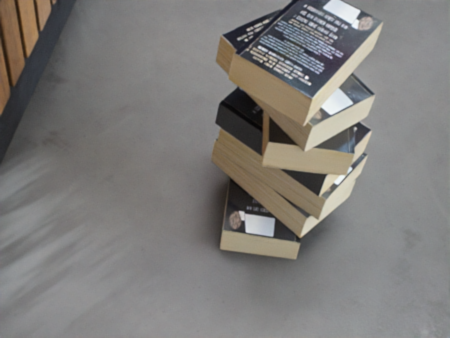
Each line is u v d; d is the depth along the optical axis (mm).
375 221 1296
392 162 1365
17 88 1329
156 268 1227
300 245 1263
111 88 1426
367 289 1225
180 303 1196
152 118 1392
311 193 1156
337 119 1061
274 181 1189
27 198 1286
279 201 1206
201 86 1439
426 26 1557
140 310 1186
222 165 1262
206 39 1506
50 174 1315
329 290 1221
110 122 1382
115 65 1457
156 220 1276
